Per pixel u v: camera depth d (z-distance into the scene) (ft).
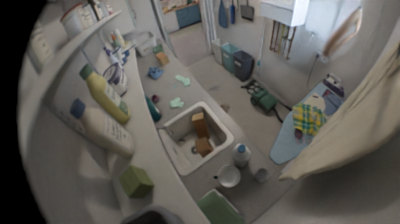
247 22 5.437
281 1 2.744
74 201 0.262
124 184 0.720
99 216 0.426
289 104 6.521
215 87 7.556
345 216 0.472
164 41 6.912
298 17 3.008
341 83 3.280
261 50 5.955
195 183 2.174
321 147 1.167
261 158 2.446
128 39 4.619
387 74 0.450
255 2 4.291
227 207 1.553
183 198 0.893
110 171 0.935
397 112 0.259
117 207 0.723
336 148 0.719
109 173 0.943
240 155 1.819
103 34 2.152
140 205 0.801
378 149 0.636
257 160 2.426
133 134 1.210
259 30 5.228
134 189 0.714
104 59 2.017
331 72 3.687
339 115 1.527
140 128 1.256
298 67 4.817
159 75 3.896
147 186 0.832
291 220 1.022
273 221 1.316
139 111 1.389
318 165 0.784
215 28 7.823
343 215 0.497
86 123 0.561
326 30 2.956
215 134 3.564
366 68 2.478
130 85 1.683
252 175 2.267
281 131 2.832
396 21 0.855
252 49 6.419
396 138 0.454
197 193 2.068
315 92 3.498
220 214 1.487
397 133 0.464
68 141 0.494
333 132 1.123
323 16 2.723
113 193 0.808
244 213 1.871
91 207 0.407
